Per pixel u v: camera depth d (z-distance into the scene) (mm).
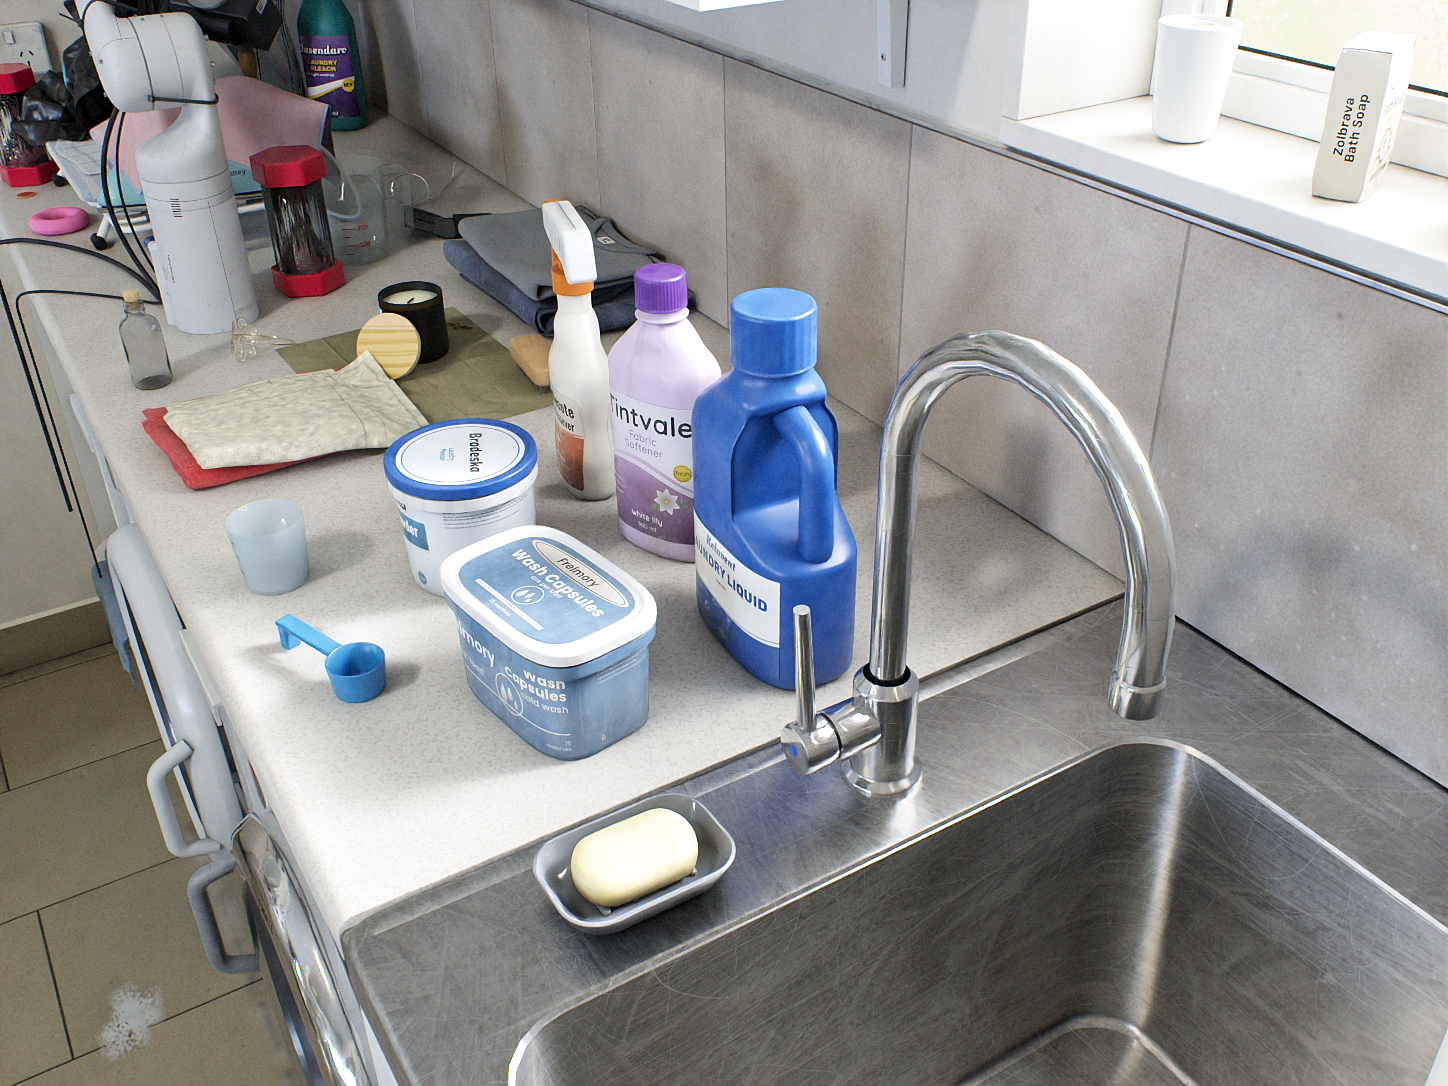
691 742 924
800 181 1305
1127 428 619
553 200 1149
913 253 1186
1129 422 1021
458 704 963
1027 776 893
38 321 2232
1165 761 928
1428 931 788
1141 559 615
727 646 1001
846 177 1239
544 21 1687
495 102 1898
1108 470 615
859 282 1269
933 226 1152
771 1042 854
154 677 1844
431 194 1943
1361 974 838
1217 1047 965
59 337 1531
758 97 1325
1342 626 906
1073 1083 998
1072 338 1047
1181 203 916
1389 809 862
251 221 1854
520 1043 723
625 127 1583
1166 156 947
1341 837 842
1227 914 925
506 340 1502
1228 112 1026
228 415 1285
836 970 860
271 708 962
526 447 1068
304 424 1259
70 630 2509
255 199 1710
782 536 929
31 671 2491
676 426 1045
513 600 906
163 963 1912
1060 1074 1004
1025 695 965
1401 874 815
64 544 2441
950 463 1229
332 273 1624
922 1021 936
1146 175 935
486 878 821
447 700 967
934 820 860
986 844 891
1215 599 997
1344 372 848
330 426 1255
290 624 1006
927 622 1039
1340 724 931
